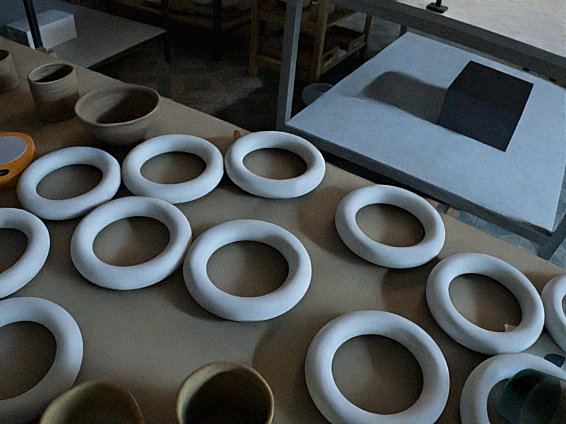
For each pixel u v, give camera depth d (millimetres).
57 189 717
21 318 528
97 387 437
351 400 521
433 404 493
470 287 657
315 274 647
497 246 723
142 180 704
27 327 538
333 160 2275
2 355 508
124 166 728
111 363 520
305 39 2803
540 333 585
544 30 1452
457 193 1810
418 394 533
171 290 603
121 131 741
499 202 1801
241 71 2858
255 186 726
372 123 2110
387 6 1482
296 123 2044
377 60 2624
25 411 441
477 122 2056
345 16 2572
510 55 1382
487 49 1410
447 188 1826
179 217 656
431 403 494
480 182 1881
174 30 3260
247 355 549
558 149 2159
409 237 717
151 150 775
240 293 611
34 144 795
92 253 601
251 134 813
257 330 574
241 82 2754
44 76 853
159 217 670
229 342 558
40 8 2876
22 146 751
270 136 820
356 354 564
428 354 540
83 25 2693
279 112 2015
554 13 1634
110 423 462
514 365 535
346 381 537
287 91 1924
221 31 2817
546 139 2213
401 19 1496
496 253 712
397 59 2669
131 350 535
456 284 659
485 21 1422
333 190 777
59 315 522
